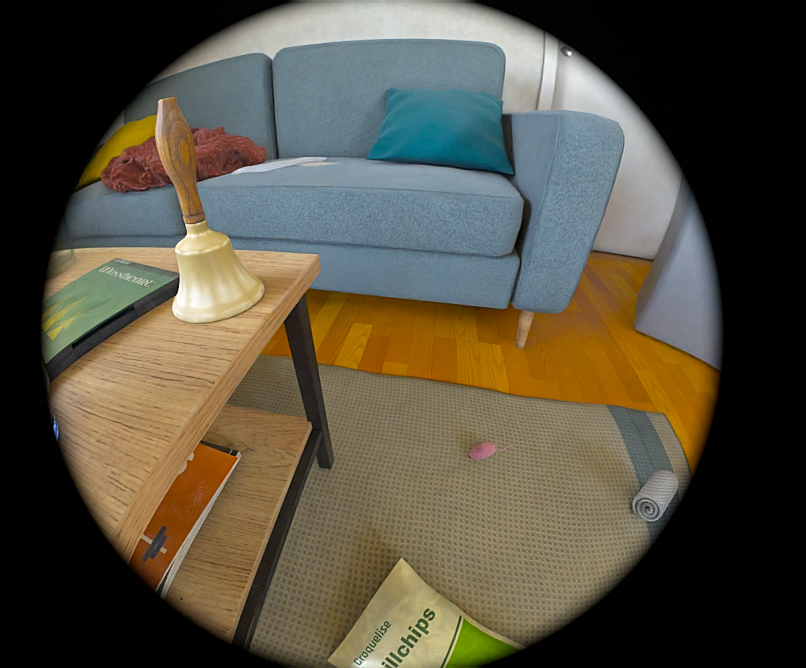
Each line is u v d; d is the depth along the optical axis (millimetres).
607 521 473
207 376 186
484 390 729
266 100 1044
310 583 415
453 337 908
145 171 730
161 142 174
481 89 904
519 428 641
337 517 498
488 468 570
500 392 724
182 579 290
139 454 139
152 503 133
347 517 498
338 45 908
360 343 882
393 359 827
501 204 594
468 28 994
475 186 637
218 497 376
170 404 167
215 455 402
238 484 393
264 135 1108
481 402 699
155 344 210
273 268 311
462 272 710
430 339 899
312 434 479
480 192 612
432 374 782
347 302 1065
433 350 859
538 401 700
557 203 561
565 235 592
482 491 534
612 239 1441
